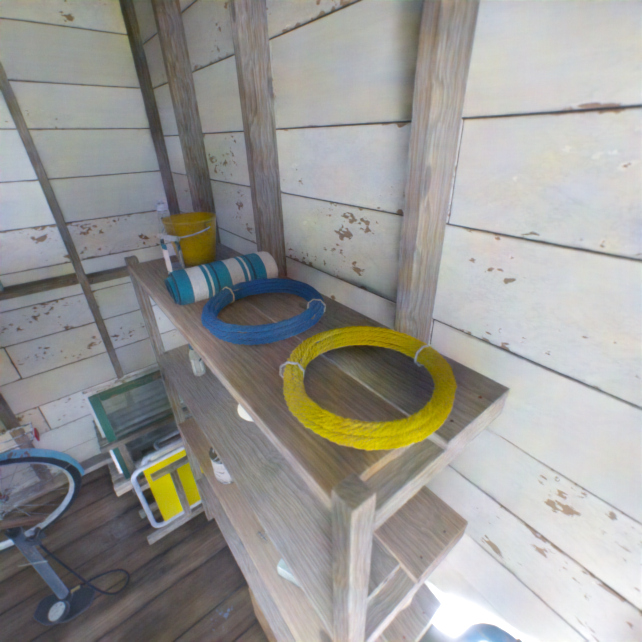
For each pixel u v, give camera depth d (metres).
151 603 1.577
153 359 2.287
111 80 1.641
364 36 0.672
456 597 1.027
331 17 0.720
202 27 1.144
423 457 0.470
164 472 1.680
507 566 0.819
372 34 0.657
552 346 0.576
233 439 0.967
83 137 1.653
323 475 0.429
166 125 1.712
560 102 0.467
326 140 0.846
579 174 0.474
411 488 0.448
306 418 0.481
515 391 0.656
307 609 0.922
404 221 0.628
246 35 0.857
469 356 0.715
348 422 0.449
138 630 1.495
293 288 0.880
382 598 0.642
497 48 0.505
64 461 1.752
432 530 0.729
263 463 0.893
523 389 0.641
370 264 0.865
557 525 0.679
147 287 0.991
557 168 0.492
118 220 1.867
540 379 0.609
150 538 1.786
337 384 0.584
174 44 1.236
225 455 0.918
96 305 1.873
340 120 0.791
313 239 1.025
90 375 2.075
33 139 1.551
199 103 1.341
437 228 0.645
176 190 1.912
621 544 0.593
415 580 0.655
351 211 0.858
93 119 1.651
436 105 0.524
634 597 0.605
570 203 0.492
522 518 0.741
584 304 0.520
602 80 0.429
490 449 0.750
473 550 0.896
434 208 0.616
